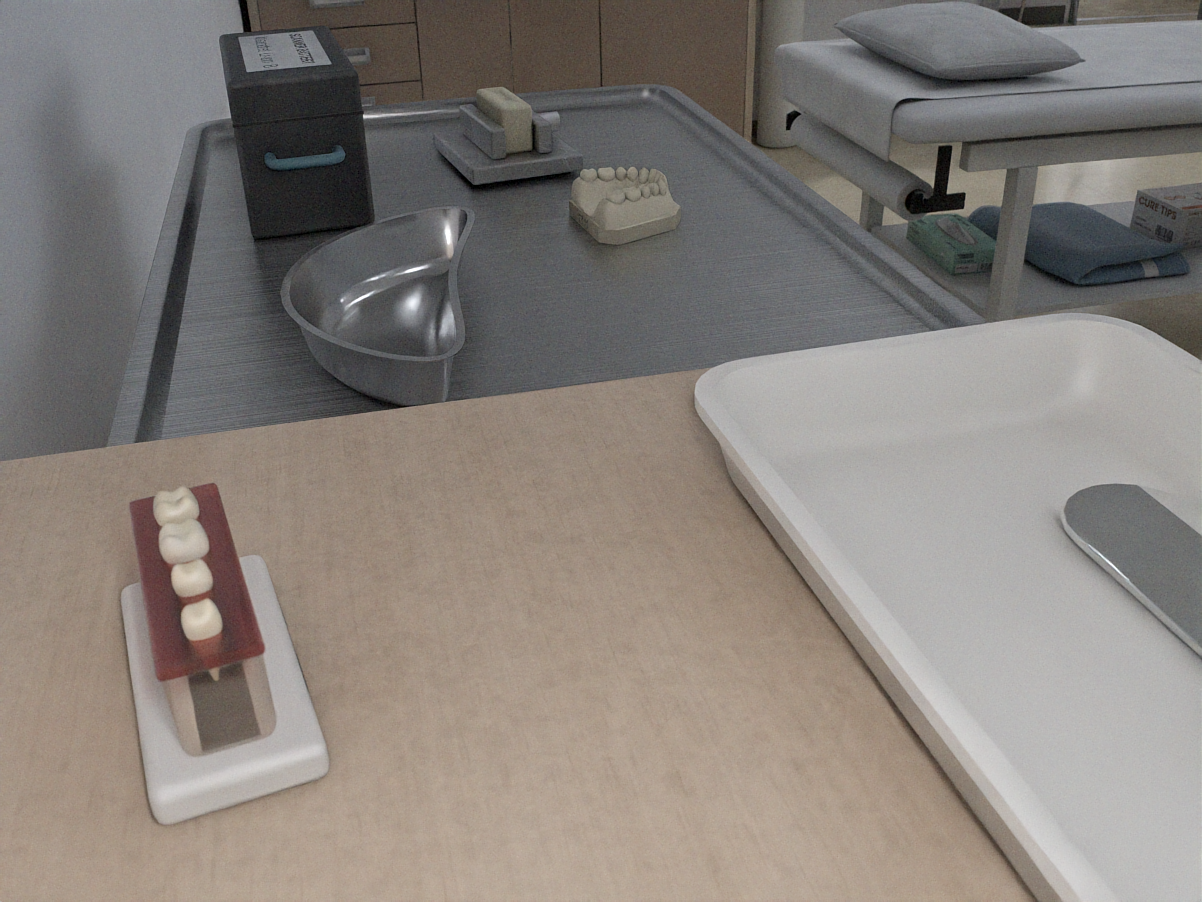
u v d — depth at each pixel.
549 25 3.124
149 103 1.128
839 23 2.325
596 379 0.532
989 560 0.300
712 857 0.222
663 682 0.265
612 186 0.718
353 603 0.293
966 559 0.300
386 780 0.241
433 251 0.649
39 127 0.670
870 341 0.351
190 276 0.655
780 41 3.732
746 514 0.325
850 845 0.223
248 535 0.320
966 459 0.344
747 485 0.312
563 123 0.927
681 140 0.877
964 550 0.304
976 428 0.359
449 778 0.241
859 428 0.352
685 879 0.217
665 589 0.296
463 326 0.505
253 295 0.628
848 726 0.252
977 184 3.542
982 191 3.482
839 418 0.350
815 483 0.334
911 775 0.239
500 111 0.784
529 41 3.132
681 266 0.651
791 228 0.703
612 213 0.676
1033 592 0.288
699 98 3.326
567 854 0.223
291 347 0.569
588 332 0.577
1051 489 0.329
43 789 0.239
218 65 2.022
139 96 1.070
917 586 0.291
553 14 3.112
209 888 0.217
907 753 0.244
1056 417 0.364
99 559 0.311
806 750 0.246
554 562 0.307
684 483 0.339
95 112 0.847
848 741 0.248
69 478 0.349
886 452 0.349
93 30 0.878
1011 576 0.294
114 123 0.920
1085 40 2.393
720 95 3.337
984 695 0.256
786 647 0.275
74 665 0.273
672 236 0.694
